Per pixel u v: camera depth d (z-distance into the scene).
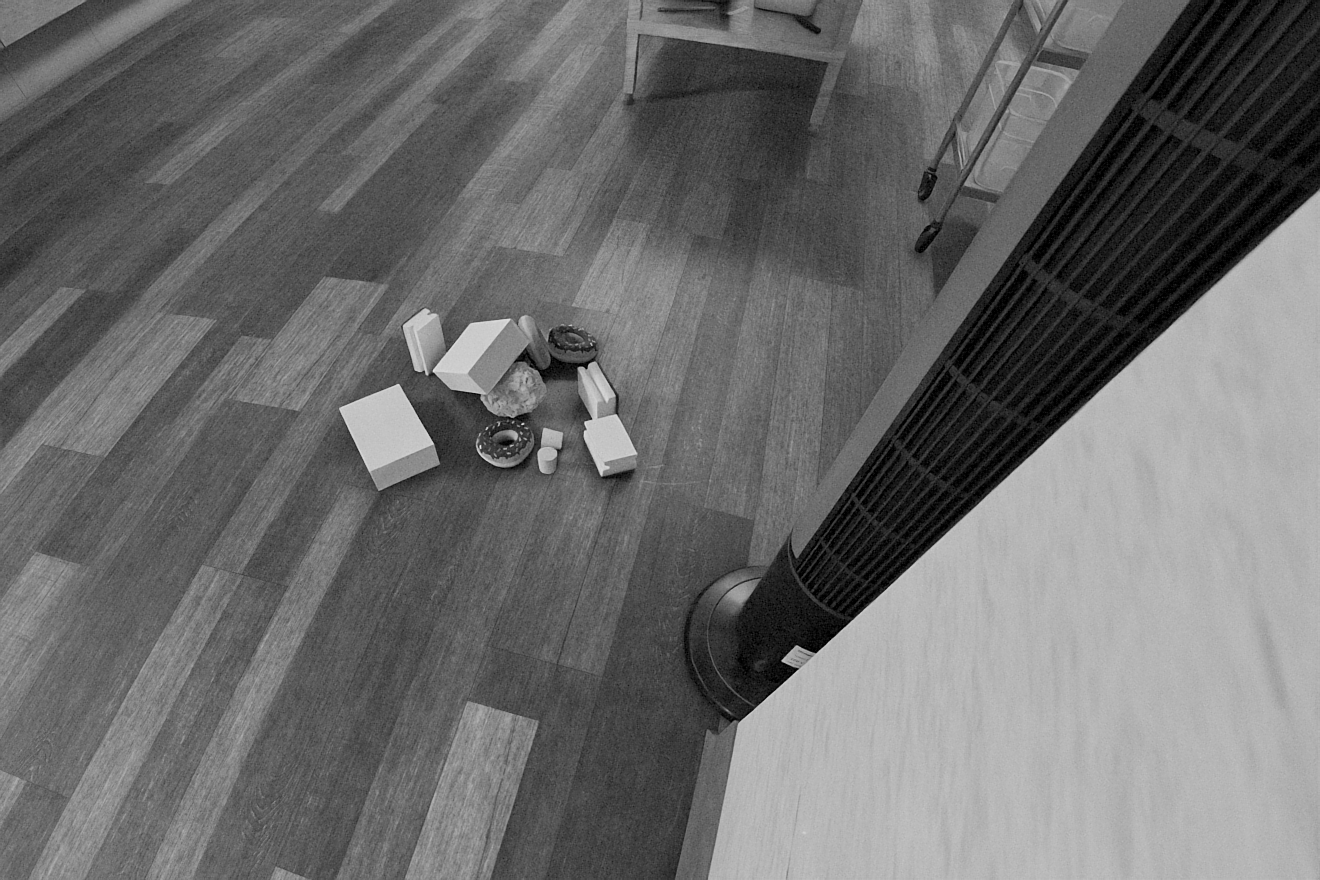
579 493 0.892
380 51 1.656
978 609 0.228
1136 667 0.143
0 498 0.900
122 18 1.735
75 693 0.757
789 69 1.615
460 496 0.889
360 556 0.846
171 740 0.732
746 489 0.900
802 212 1.249
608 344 1.036
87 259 1.186
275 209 1.249
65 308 1.112
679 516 0.877
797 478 0.912
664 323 1.064
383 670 0.774
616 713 0.753
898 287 1.137
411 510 0.879
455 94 1.504
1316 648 0.100
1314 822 0.094
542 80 1.545
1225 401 0.131
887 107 1.519
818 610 0.546
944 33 1.817
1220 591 0.123
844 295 1.118
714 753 0.709
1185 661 0.129
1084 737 0.156
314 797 0.706
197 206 1.266
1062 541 0.184
